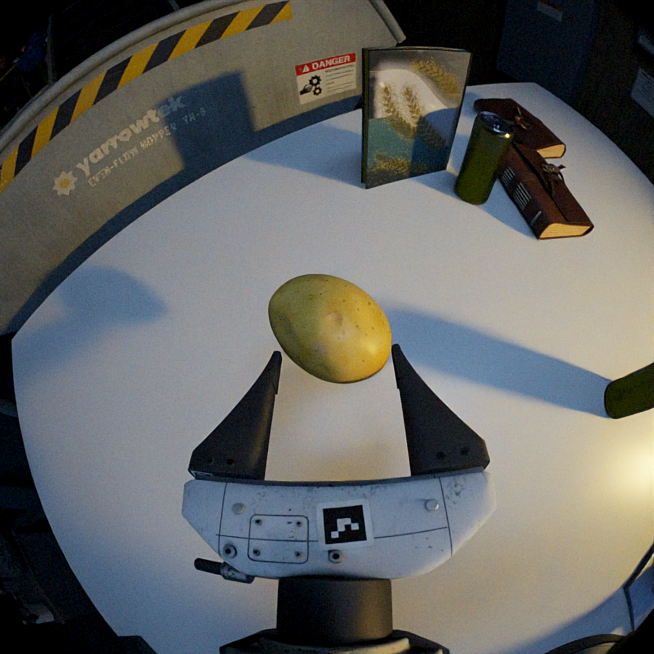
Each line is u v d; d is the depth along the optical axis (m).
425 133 0.343
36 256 0.422
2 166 0.222
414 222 0.384
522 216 0.387
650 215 0.403
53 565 0.528
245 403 0.173
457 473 0.131
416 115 0.311
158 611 0.205
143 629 0.186
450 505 0.112
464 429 0.144
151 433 0.298
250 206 0.410
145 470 0.282
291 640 0.068
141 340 0.342
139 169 0.478
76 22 0.515
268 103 0.533
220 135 0.537
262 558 0.101
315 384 0.313
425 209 0.393
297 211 0.400
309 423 0.299
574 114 0.561
